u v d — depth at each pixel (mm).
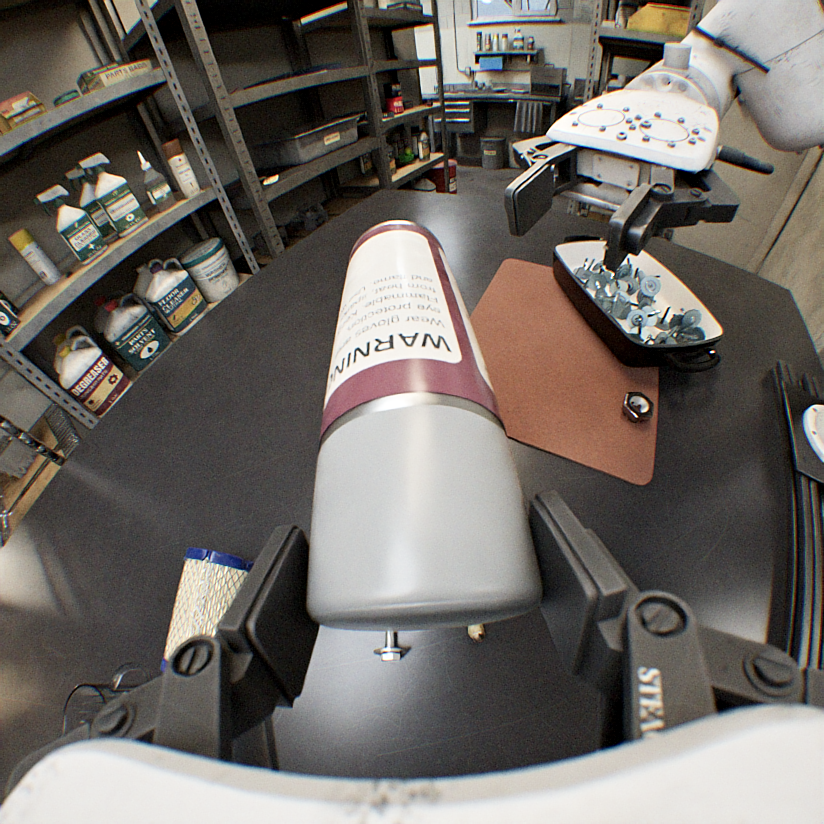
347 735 242
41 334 847
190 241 1255
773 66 90
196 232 1235
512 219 157
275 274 732
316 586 69
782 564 245
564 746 210
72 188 666
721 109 130
